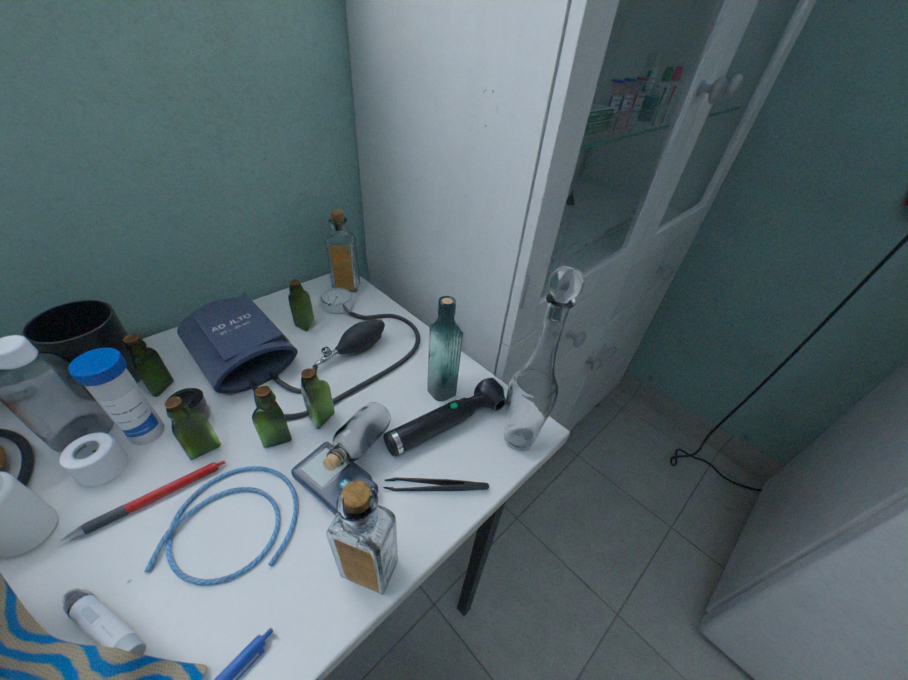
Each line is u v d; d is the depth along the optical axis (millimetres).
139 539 369
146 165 486
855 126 856
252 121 540
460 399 491
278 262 674
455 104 476
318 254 721
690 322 1291
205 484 408
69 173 443
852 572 634
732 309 1184
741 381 1252
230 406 492
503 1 383
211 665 304
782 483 1115
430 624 961
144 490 404
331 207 690
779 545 853
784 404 1189
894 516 569
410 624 959
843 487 769
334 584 351
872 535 593
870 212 894
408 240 667
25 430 448
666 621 999
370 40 535
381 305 675
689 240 1036
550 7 354
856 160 876
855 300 975
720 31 533
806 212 972
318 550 372
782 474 1171
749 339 1184
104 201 476
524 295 527
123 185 481
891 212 871
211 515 390
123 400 401
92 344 441
